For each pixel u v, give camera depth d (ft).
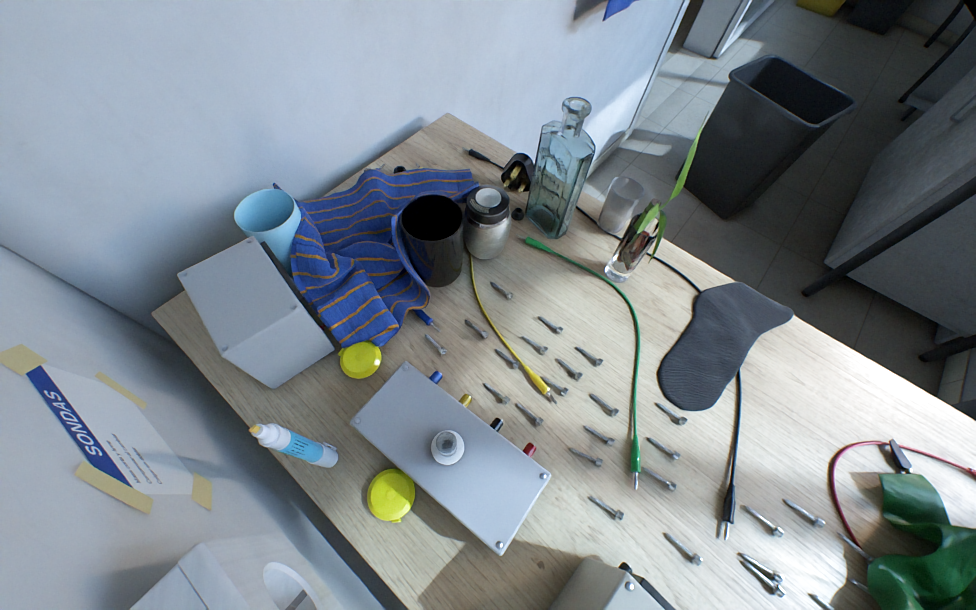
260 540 0.672
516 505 1.102
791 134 4.413
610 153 6.252
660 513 1.279
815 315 4.951
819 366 1.559
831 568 1.220
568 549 1.221
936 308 4.551
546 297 1.676
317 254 1.475
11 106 1.075
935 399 1.506
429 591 1.156
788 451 1.391
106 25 1.125
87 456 0.729
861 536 1.266
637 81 5.225
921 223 3.798
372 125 2.107
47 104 1.127
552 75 3.319
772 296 5.073
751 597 1.175
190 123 1.430
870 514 1.299
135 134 1.324
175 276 1.738
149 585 0.605
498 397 1.455
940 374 4.603
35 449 0.648
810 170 6.308
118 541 0.627
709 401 1.460
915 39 8.528
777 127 4.499
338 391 1.445
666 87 7.328
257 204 1.500
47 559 0.508
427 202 1.483
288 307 1.203
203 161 1.542
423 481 1.125
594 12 3.239
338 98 1.845
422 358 1.520
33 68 1.065
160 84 1.297
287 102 1.664
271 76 1.551
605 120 5.150
